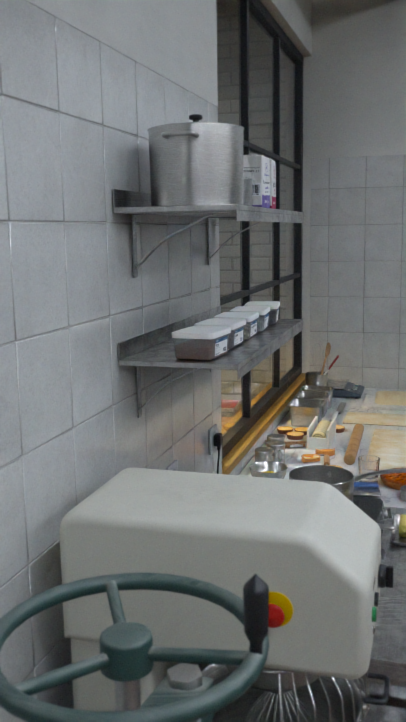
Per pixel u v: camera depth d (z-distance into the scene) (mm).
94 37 1586
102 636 865
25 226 1343
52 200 1435
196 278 2323
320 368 4136
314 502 1368
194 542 1275
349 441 3210
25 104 1330
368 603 1220
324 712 1557
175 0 2060
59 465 1497
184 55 2147
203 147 1689
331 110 4282
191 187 1704
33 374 1387
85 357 1594
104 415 1697
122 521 1313
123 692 867
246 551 1251
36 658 1432
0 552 1298
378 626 1822
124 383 1802
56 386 1474
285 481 1481
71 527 1338
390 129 4210
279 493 1414
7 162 1280
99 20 1607
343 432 3489
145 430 1946
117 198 1710
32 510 1399
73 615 1366
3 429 1295
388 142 4224
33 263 1374
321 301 4471
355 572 1224
